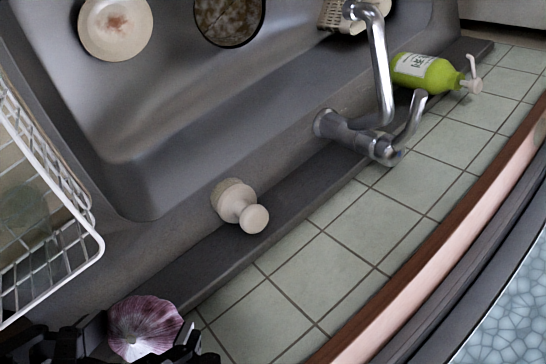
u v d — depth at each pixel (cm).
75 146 43.2
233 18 73.2
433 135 61.4
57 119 41.0
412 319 41.4
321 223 52.7
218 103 70.0
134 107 60.3
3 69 31.8
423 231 46.3
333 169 58.8
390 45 72.4
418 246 44.6
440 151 57.7
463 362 39.3
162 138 64.7
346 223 51.3
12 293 36.9
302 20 77.5
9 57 32.7
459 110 64.8
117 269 46.0
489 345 39.9
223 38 72.5
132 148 61.7
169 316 23.5
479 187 46.2
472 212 44.0
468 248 46.9
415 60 66.4
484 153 54.2
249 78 73.1
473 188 46.4
